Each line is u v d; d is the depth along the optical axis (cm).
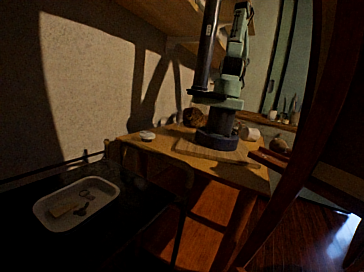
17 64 27.7
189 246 72.8
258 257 85.8
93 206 25.5
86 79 44.5
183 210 34.1
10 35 24.0
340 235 101.1
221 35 140.0
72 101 42.6
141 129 74.8
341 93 16.5
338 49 15.4
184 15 48.1
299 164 23.9
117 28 48.2
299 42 127.4
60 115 40.5
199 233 81.5
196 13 45.5
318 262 79.4
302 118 23.9
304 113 23.5
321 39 18.2
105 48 46.9
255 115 158.1
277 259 84.3
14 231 16.6
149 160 88.2
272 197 30.2
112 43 48.5
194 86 49.6
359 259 13.8
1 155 28.8
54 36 32.9
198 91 48.0
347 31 13.6
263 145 73.7
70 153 46.0
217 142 51.3
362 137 16.9
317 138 20.6
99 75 48.0
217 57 98.1
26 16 25.4
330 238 99.2
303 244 95.4
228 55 49.7
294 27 126.7
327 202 137.7
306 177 23.2
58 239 18.2
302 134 22.6
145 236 74.8
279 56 141.3
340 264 74.6
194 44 78.7
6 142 29.5
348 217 123.3
